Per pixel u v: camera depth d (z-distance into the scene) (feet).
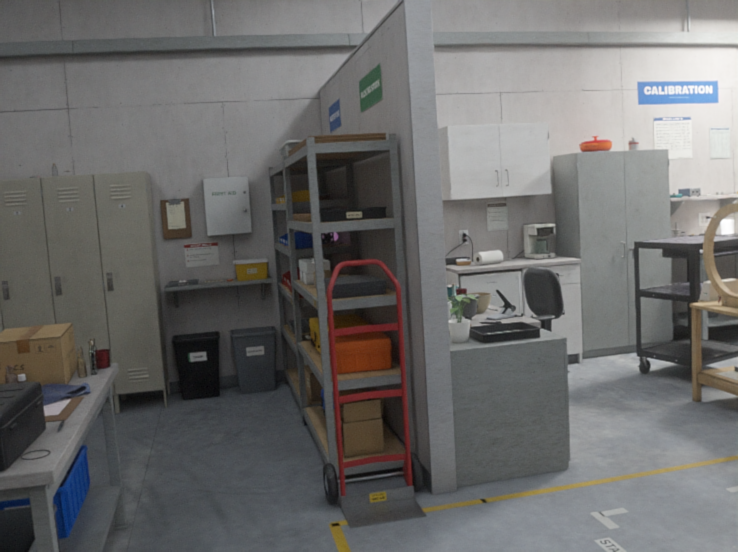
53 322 17.532
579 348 20.193
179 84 19.172
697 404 15.793
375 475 12.055
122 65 18.820
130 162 19.084
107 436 11.174
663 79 22.197
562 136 21.636
